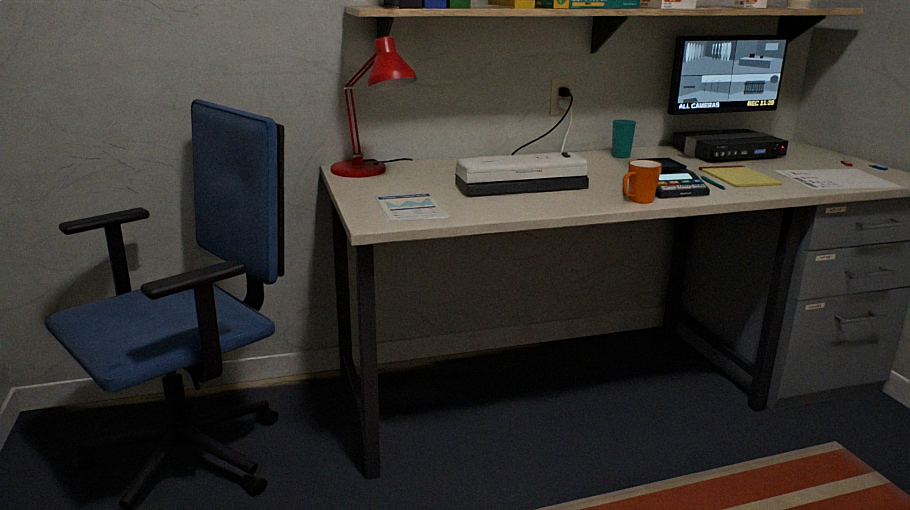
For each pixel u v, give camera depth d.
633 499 1.873
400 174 2.139
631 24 2.360
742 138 2.383
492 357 2.584
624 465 2.012
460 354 2.601
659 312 2.802
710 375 2.479
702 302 2.589
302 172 2.228
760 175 2.136
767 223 2.219
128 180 2.093
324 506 1.844
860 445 2.109
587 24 2.317
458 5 1.935
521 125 2.377
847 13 2.274
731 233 2.394
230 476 1.951
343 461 2.017
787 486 1.927
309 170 2.232
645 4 2.199
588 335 2.745
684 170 2.031
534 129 2.395
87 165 2.048
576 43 2.330
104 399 2.294
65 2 1.892
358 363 2.507
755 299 2.306
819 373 2.251
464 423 2.196
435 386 2.395
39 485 1.910
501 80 2.303
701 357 2.598
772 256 2.211
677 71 2.320
